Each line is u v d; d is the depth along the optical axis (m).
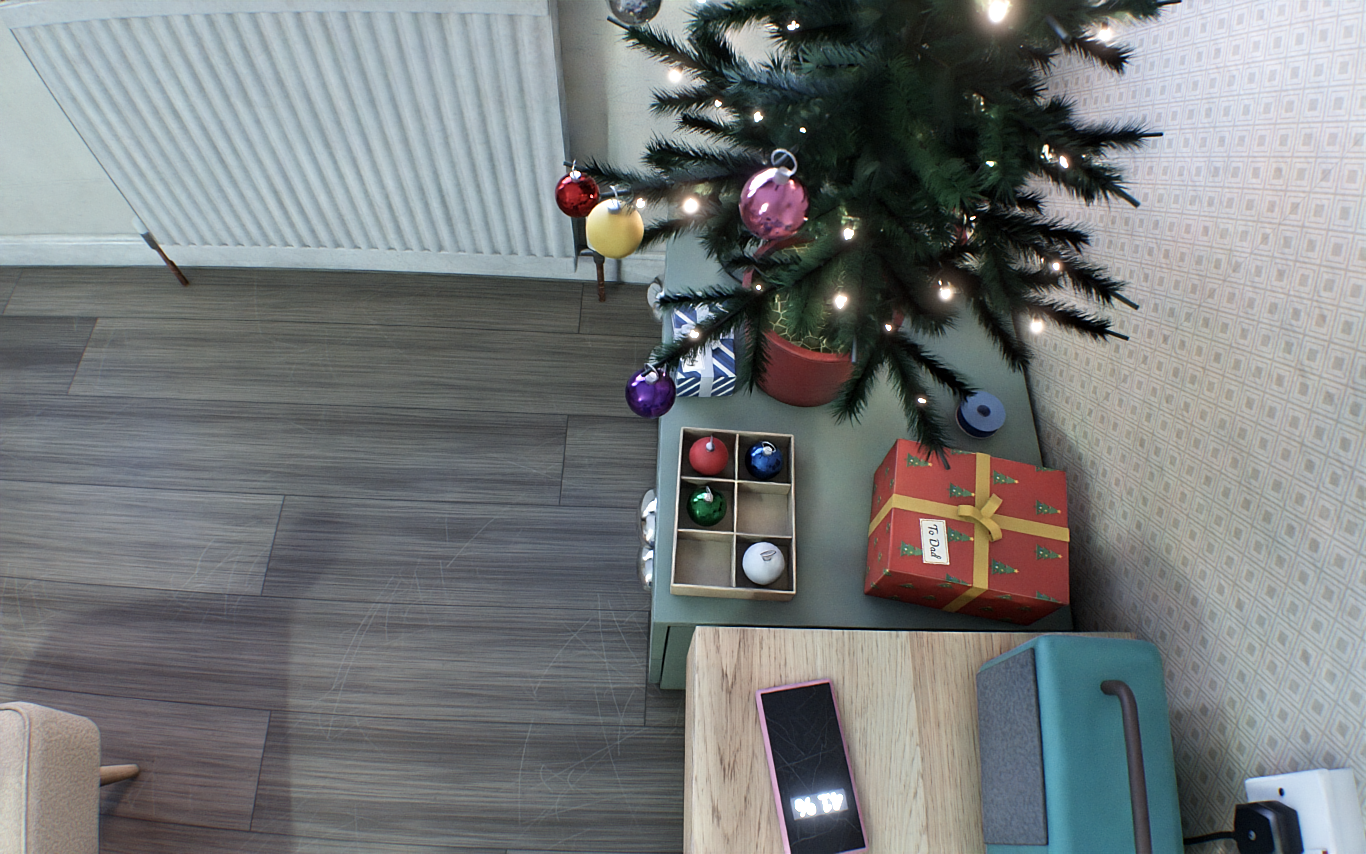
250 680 1.247
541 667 1.298
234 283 1.598
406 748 1.223
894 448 0.888
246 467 1.416
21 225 1.485
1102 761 0.573
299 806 1.168
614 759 1.241
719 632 0.748
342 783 1.190
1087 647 0.615
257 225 1.380
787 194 0.491
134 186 1.280
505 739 1.242
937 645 0.758
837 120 0.507
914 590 0.854
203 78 1.088
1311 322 0.580
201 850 1.122
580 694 1.283
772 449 0.920
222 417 1.457
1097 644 0.617
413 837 1.164
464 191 1.318
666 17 1.125
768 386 0.986
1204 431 0.711
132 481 1.384
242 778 1.177
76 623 1.258
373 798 1.184
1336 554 0.547
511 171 1.271
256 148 1.218
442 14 1.014
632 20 0.605
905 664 0.747
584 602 1.352
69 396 1.451
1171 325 0.766
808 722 0.707
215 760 1.185
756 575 0.859
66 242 1.520
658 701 1.287
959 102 0.553
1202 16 0.705
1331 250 0.558
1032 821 0.579
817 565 0.912
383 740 1.225
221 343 1.530
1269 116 0.622
